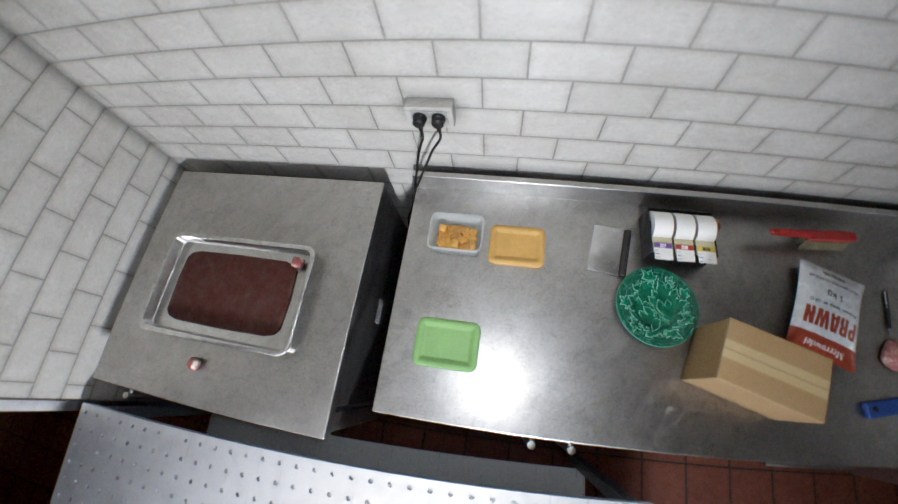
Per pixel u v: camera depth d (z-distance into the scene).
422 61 0.769
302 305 1.014
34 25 0.762
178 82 0.924
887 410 0.769
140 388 0.959
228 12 0.701
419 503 0.830
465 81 0.806
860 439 0.767
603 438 0.851
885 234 0.964
